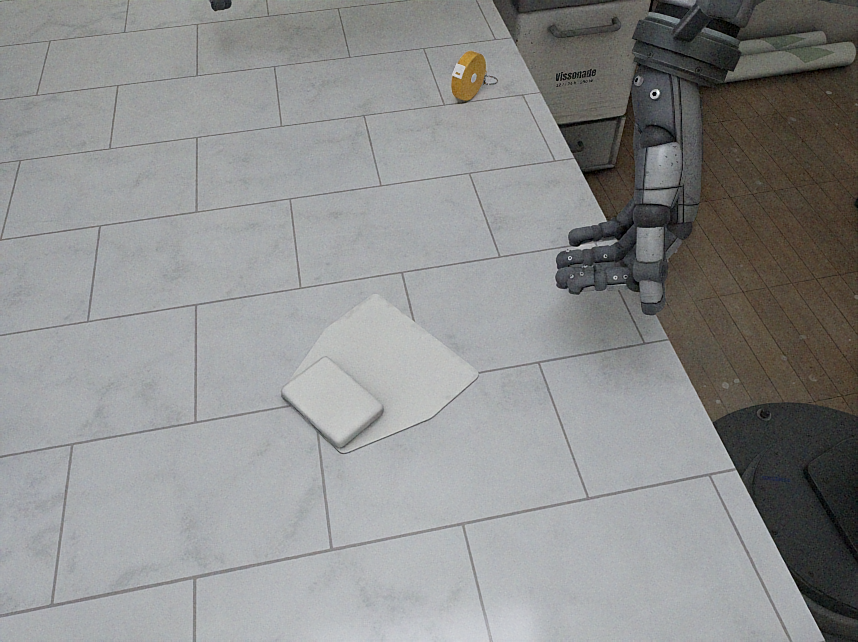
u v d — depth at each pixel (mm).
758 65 2126
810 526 1143
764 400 1459
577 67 1644
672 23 430
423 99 788
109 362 569
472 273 624
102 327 592
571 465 507
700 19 396
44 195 696
